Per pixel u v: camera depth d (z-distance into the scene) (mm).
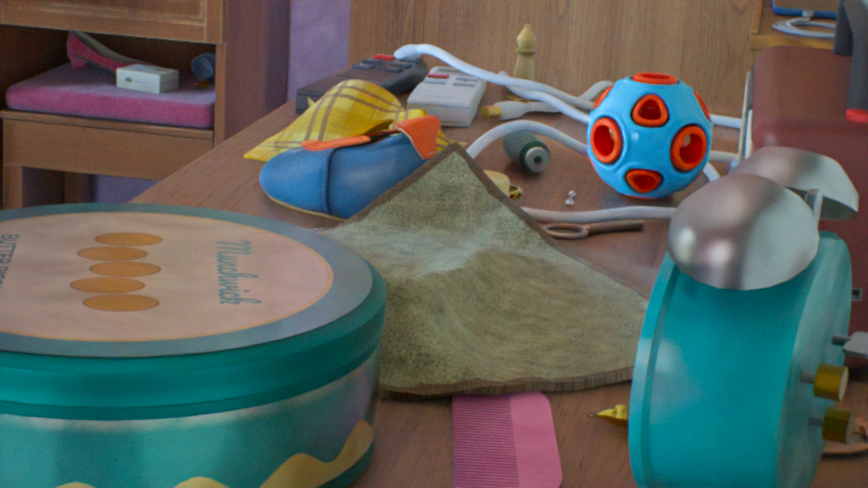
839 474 625
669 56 2952
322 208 919
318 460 561
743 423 505
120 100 2940
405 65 1286
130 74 2998
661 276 520
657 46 2951
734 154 1090
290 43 3246
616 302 795
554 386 686
